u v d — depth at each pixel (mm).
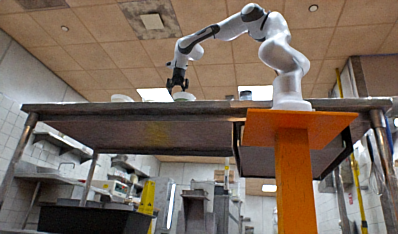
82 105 1324
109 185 4974
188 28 3182
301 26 3007
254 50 3451
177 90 4576
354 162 3039
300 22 2954
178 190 8664
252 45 3366
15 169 1290
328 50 3337
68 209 1288
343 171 3389
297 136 904
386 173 970
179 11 2951
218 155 1765
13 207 3621
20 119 3741
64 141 4180
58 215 1288
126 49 3651
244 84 4224
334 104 1083
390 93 3080
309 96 4403
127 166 6438
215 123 1343
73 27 3332
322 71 3745
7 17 3264
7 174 1262
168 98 4867
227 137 1515
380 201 2601
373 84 3169
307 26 2999
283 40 1072
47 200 3842
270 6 2787
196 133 1496
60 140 4136
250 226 13636
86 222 1254
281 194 830
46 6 3043
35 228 3979
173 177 8896
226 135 1487
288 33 1143
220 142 1604
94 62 4003
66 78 4511
